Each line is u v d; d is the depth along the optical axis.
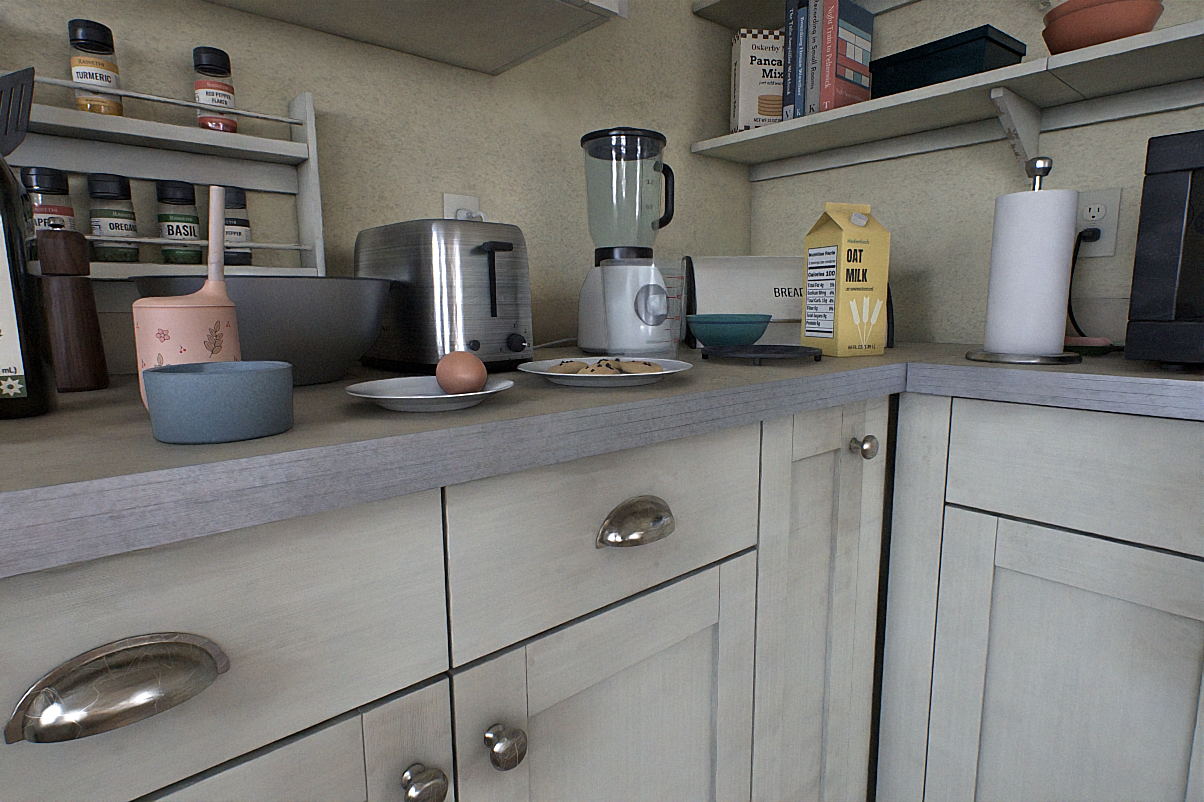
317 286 0.661
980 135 1.263
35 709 0.347
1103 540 0.813
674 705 0.730
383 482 0.445
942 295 1.364
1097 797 0.854
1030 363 0.908
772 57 1.420
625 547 0.640
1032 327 0.921
